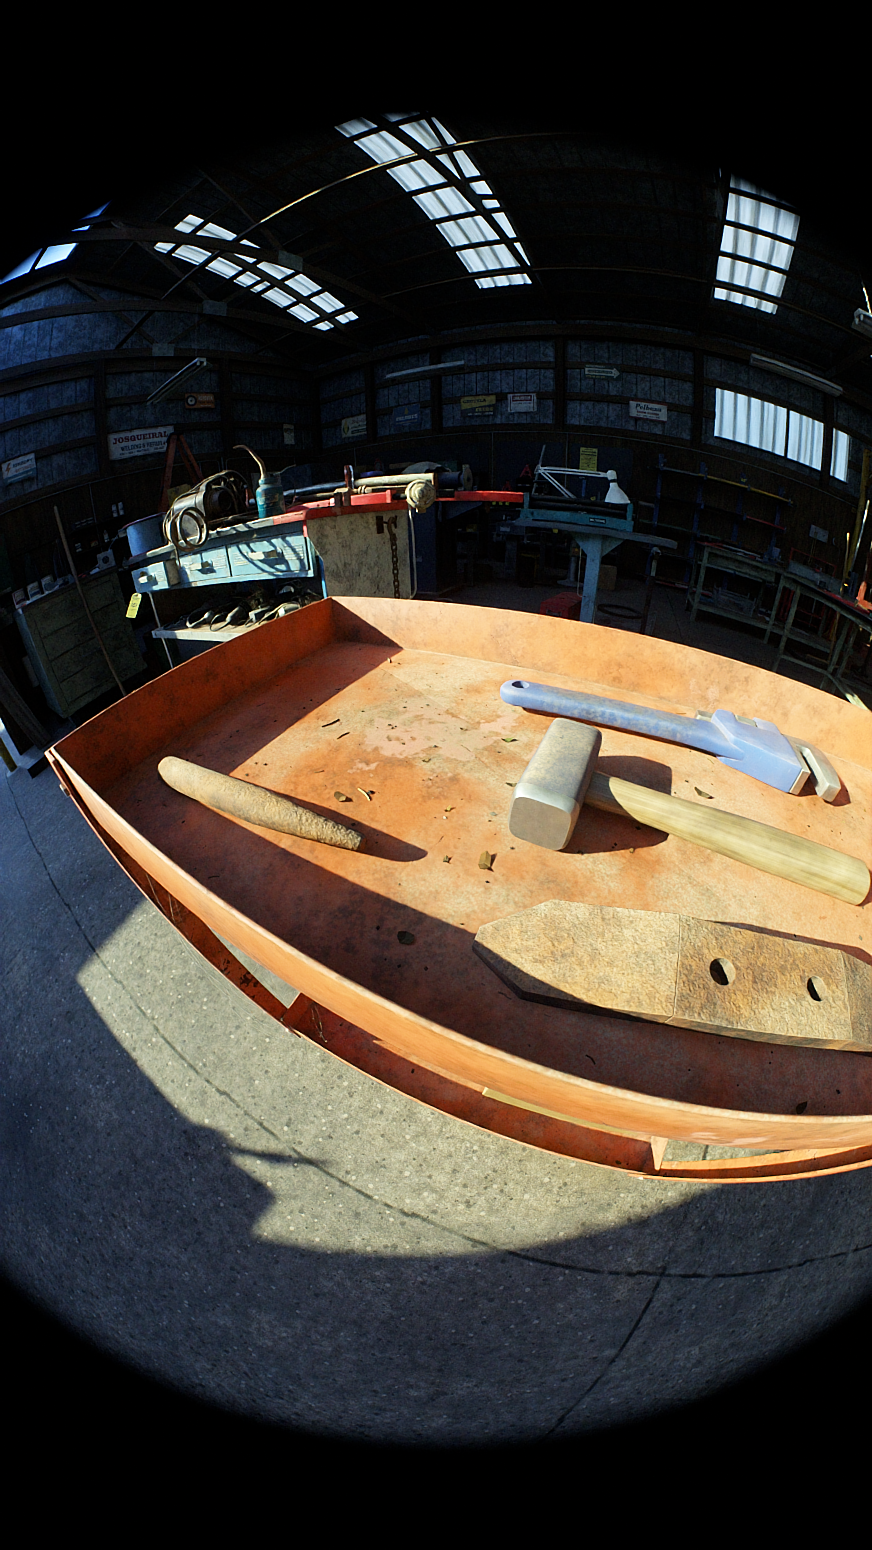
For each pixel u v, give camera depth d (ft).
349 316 11.280
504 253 6.162
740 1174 0.720
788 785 0.839
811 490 10.379
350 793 0.892
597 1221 1.368
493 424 16.187
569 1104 0.328
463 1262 1.216
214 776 0.812
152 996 2.577
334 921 0.632
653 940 0.478
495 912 0.647
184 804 0.864
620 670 1.268
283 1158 1.747
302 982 0.454
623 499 5.588
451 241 5.590
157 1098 1.886
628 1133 1.558
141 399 9.003
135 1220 0.979
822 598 5.678
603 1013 0.437
